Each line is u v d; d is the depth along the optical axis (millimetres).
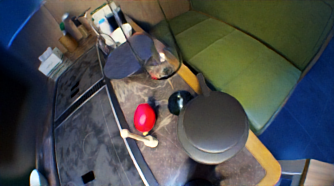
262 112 482
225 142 97
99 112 333
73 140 307
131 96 327
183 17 1074
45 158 297
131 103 315
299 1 302
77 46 712
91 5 684
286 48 536
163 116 273
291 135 665
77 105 382
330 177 67
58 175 251
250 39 729
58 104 432
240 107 108
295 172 135
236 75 631
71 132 326
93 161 256
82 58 567
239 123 101
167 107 281
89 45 624
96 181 226
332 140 441
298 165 137
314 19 280
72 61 601
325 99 632
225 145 95
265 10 518
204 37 832
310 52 386
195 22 981
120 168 234
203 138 104
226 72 650
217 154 112
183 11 1155
